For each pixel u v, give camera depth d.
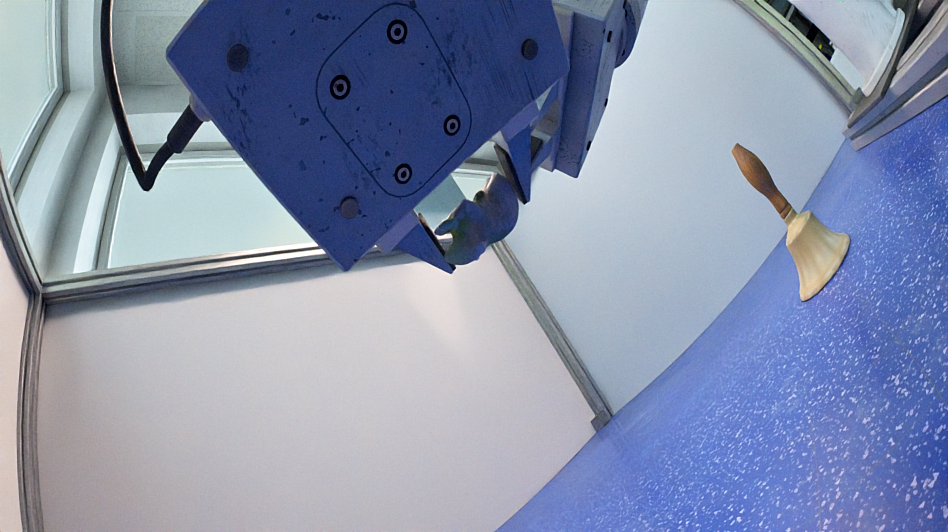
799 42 0.455
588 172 0.994
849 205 0.229
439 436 0.728
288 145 0.084
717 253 0.715
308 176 0.091
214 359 0.569
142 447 0.375
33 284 0.289
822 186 0.437
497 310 1.085
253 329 0.661
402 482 0.622
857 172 0.245
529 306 1.164
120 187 0.994
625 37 0.220
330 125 0.087
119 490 0.299
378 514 0.557
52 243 0.519
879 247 0.120
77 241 0.605
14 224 0.216
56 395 0.279
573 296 1.070
